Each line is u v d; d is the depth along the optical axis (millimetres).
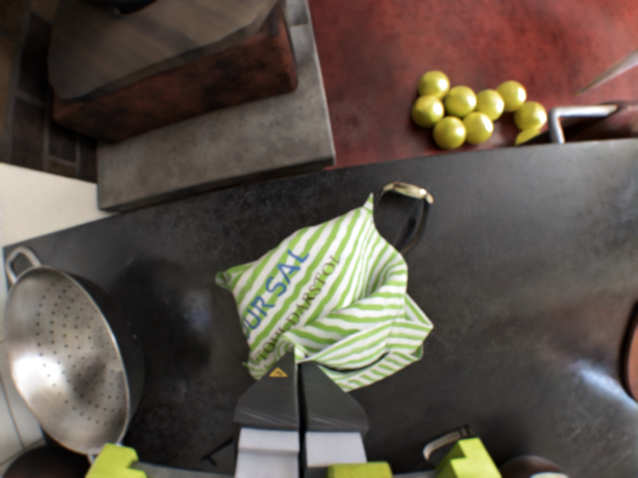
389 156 1101
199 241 290
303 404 106
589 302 238
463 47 1053
